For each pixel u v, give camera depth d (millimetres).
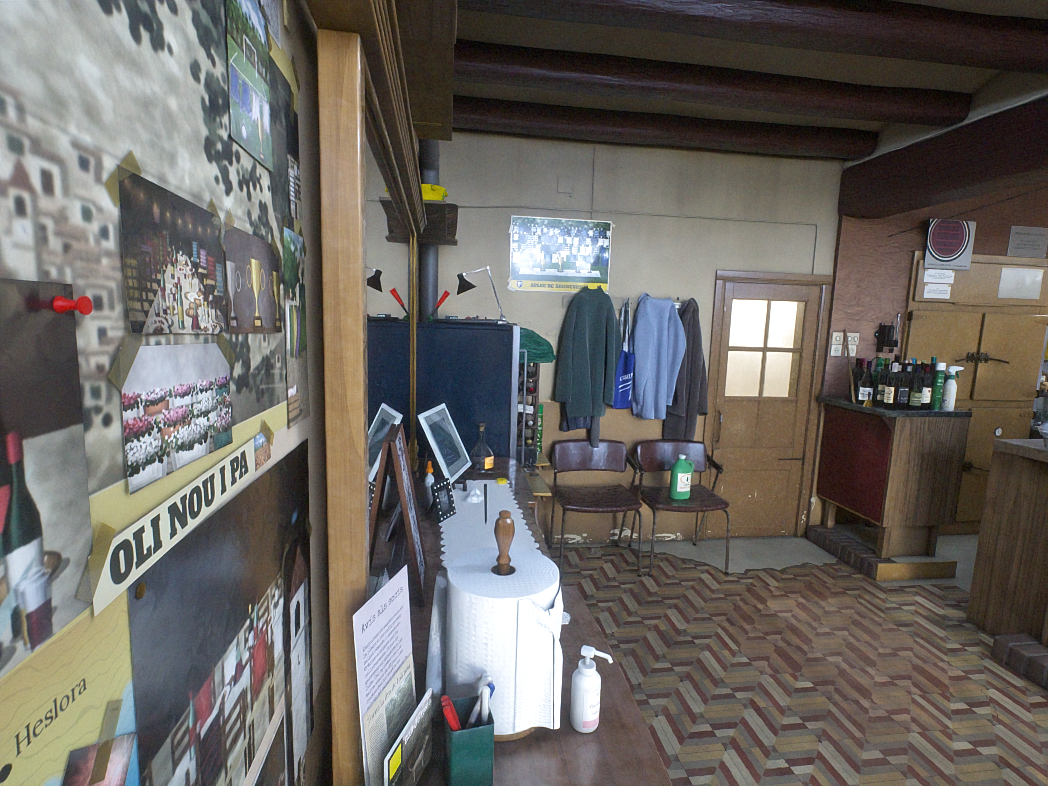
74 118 275
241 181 496
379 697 728
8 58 233
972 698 2395
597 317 3608
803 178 3787
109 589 303
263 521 563
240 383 499
